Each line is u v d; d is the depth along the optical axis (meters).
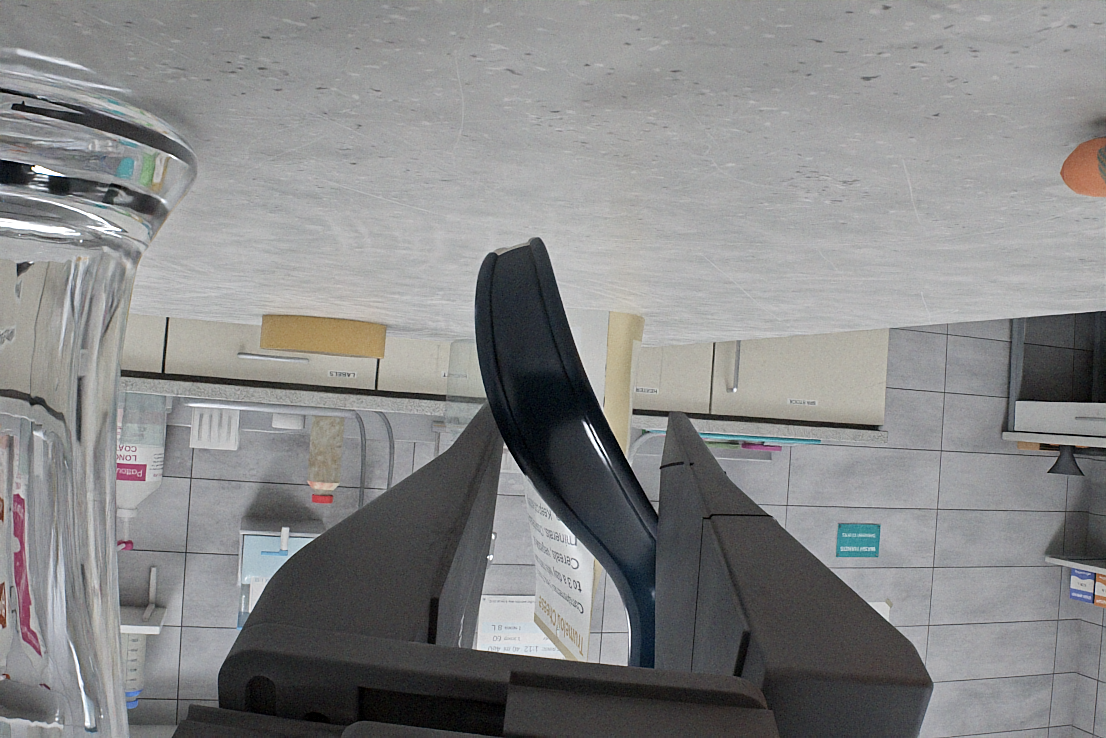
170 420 2.512
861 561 3.152
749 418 2.398
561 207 0.245
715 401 2.350
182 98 0.168
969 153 0.166
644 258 0.319
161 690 2.496
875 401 2.488
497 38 0.131
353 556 0.120
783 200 0.217
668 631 0.158
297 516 2.623
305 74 0.151
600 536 0.185
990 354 3.341
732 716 0.101
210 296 0.600
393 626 0.108
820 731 0.110
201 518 2.547
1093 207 0.196
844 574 3.131
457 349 2.165
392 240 0.319
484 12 0.122
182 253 0.391
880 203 0.212
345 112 0.172
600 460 0.167
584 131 0.174
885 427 3.196
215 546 2.555
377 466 2.694
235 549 2.570
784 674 0.108
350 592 0.113
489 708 0.104
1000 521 3.333
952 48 0.120
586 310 0.510
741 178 0.200
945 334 3.284
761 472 3.050
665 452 0.180
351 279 0.446
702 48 0.129
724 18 0.118
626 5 0.116
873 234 0.248
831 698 0.108
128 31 0.135
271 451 2.609
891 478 3.197
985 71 0.127
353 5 0.122
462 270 0.385
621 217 0.252
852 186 0.198
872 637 0.116
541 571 0.574
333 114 0.173
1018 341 3.308
